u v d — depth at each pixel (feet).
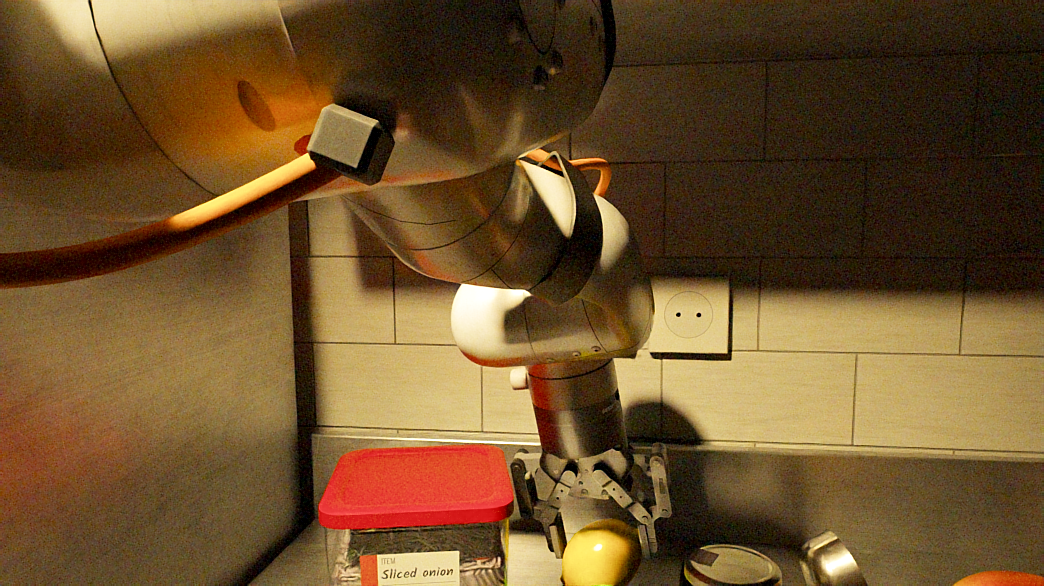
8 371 1.397
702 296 2.453
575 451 1.920
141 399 1.784
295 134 0.482
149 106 0.482
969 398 2.404
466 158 0.511
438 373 2.658
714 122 2.418
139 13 0.452
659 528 2.505
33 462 1.458
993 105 2.292
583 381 1.865
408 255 1.178
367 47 0.428
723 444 2.538
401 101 0.451
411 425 2.696
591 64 0.762
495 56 0.462
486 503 1.799
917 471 2.360
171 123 0.487
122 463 1.718
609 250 1.334
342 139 0.437
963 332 2.383
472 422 2.661
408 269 2.628
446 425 2.677
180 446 1.943
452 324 1.636
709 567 1.635
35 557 1.466
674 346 2.487
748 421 2.517
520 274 1.247
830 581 1.894
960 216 2.343
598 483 2.000
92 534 1.623
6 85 0.497
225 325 2.157
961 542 2.366
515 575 2.254
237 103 0.469
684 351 2.485
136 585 1.772
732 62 2.388
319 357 2.717
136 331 1.763
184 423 1.960
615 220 1.388
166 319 1.878
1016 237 2.327
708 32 1.999
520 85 0.496
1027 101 2.277
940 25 1.940
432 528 2.040
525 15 0.489
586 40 0.723
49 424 1.498
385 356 2.680
